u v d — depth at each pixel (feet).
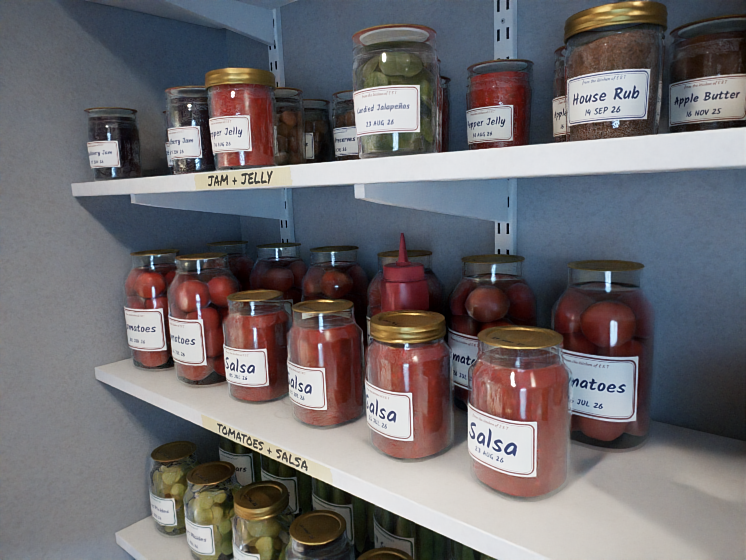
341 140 2.373
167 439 3.169
